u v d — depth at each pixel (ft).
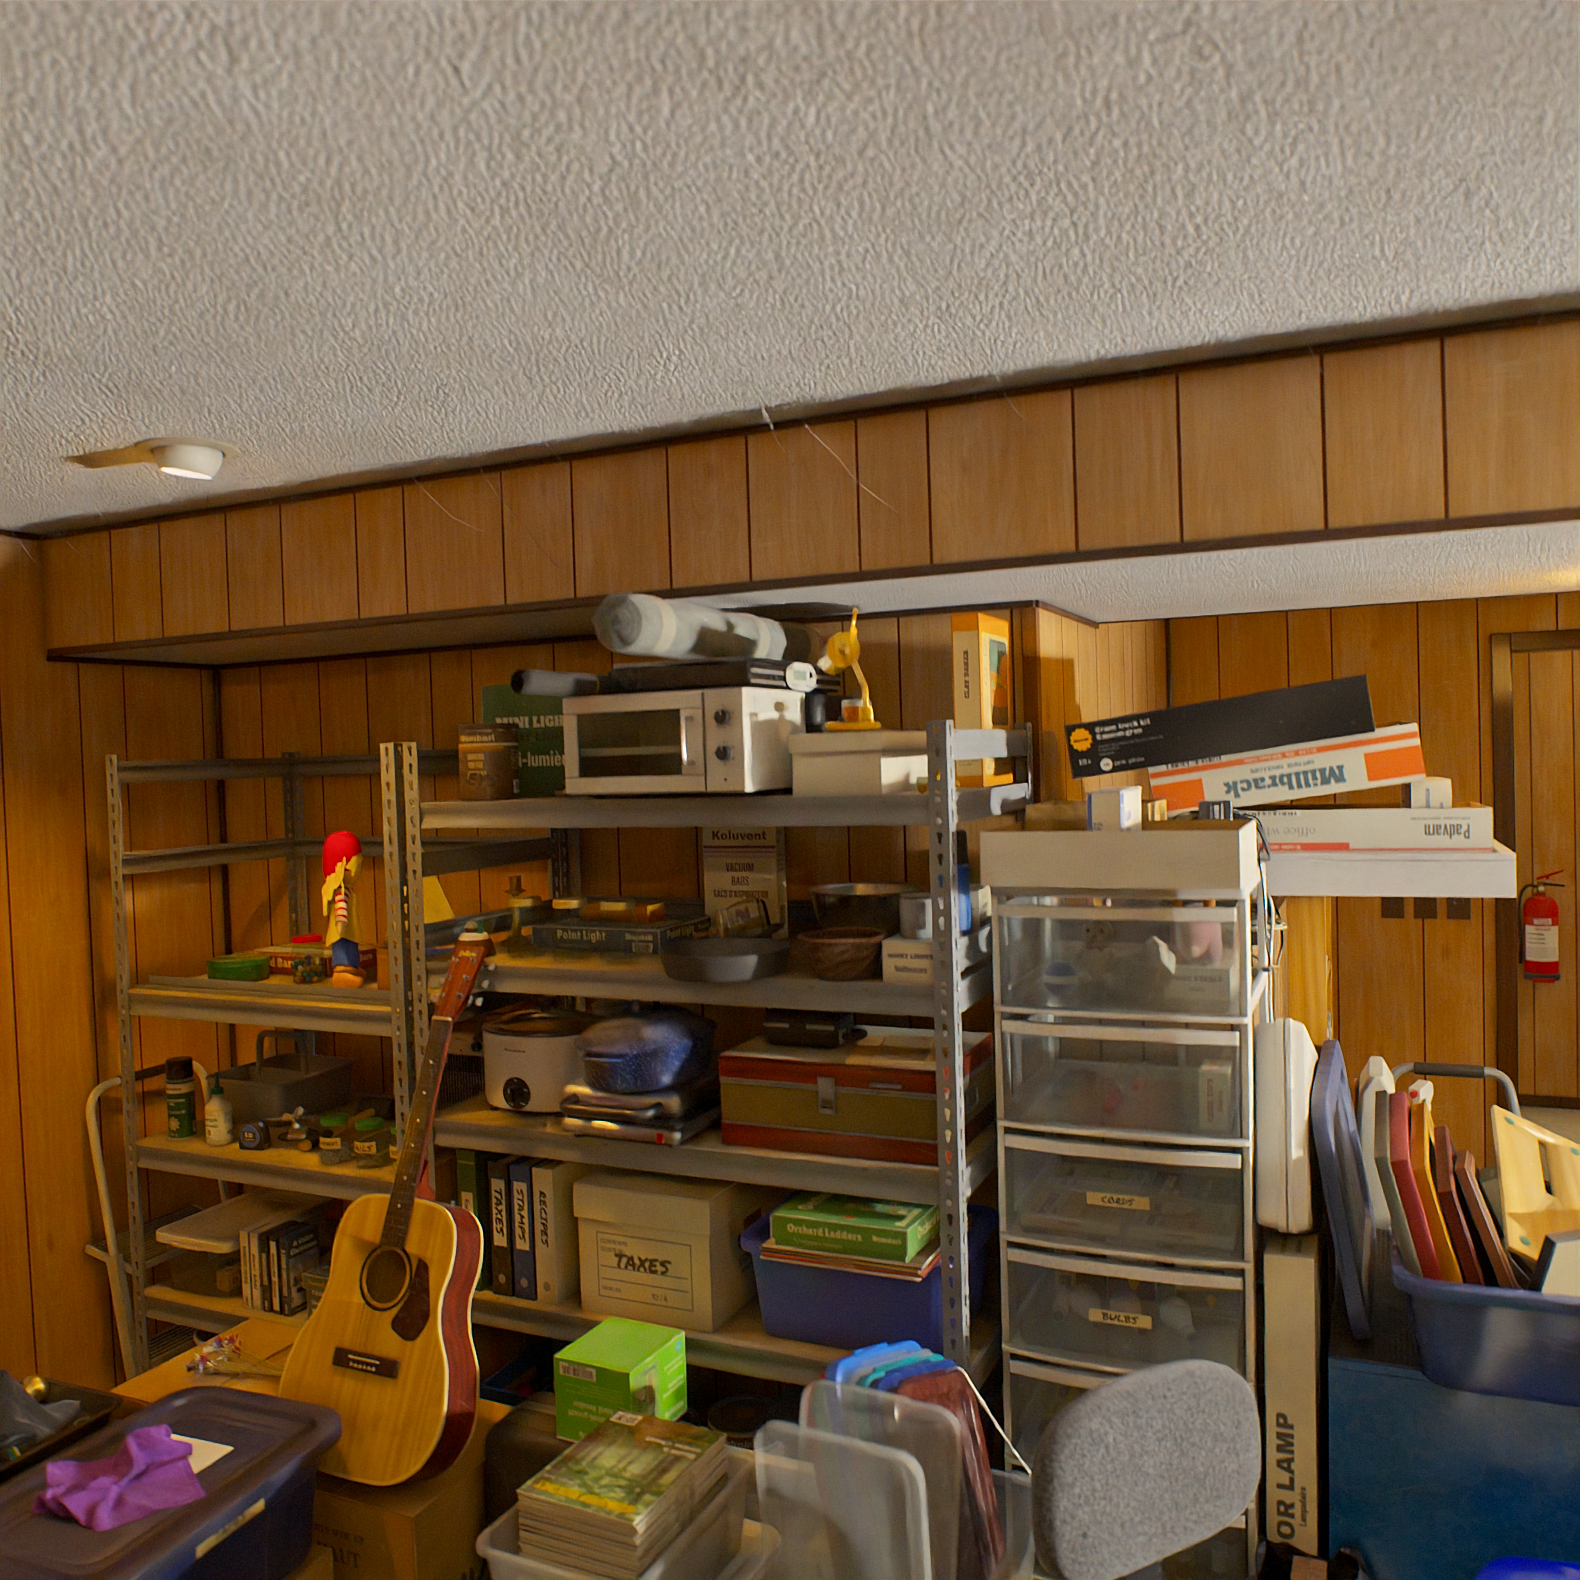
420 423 7.963
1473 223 5.294
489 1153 9.410
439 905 10.635
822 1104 8.110
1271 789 8.638
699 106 4.165
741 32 3.738
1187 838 7.166
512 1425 8.102
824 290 5.891
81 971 11.451
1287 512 7.019
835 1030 8.433
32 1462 7.710
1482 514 6.630
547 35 3.717
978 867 9.712
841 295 5.963
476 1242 8.323
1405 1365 7.127
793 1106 8.243
